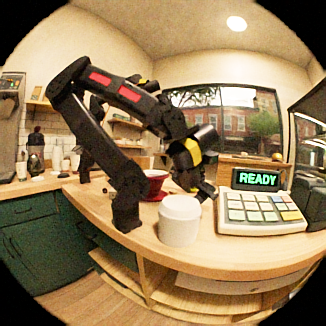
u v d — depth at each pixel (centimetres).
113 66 118.8
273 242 11.5
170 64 186.6
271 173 25.5
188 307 18.9
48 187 38.5
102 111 46.8
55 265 29.3
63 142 83.6
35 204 30.7
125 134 169.2
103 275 51.8
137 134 195.4
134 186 18.6
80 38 53.0
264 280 6.8
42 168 54.3
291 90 78.6
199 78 165.5
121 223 19.6
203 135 21.9
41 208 33.8
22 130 42.5
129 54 136.6
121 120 134.7
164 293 28.2
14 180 26.5
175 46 150.5
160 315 26.4
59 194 45.6
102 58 97.7
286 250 7.5
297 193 16.6
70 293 23.2
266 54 81.9
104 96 16.9
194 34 108.5
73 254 45.5
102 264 42.2
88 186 44.9
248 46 90.8
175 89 194.1
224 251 14.1
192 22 78.5
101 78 15.7
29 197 27.9
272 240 12.2
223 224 18.9
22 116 38.9
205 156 27.9
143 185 20.2
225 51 127.8
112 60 113.1
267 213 17.1
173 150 23.7
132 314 24.9
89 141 16.9
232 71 134.1
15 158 34.4
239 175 30.5
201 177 27.7
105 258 47.5
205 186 26.4
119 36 101.2
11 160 29.3
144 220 25.3
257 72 109.8
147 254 16.8
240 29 55.7
